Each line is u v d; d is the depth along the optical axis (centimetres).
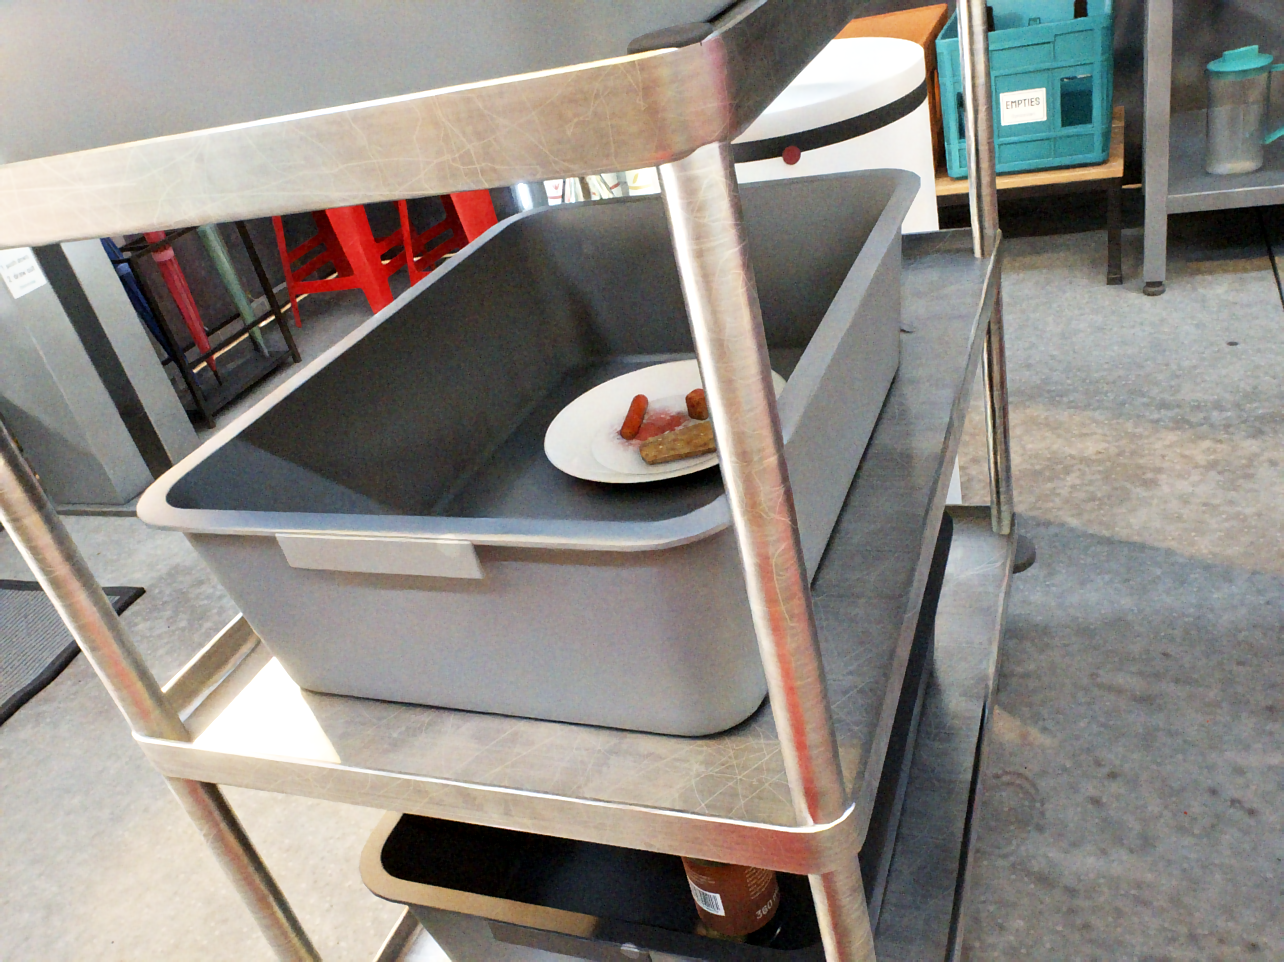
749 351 35.9
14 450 55.8
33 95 45.8
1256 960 95.3
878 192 84.7
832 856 48.2
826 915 51.0
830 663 59.5
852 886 49.8
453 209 308.1
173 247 294.9
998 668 102.6
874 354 77.2
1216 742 116.4
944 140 237.8
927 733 97.8
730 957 65.7
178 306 258.2
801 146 116.0
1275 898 99.9
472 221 274.5
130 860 137.7
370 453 78.0
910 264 106.9
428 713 63.5
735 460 38.1
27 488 56.3
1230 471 157.2
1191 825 108.4
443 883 86.0
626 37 39.0
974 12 92.9
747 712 56.3
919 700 96.5
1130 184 263.4
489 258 92.7
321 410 73.9
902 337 93.0
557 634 54.7
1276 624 129.3
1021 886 106.7
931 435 78.0
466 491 85.5
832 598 64.4
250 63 41.5
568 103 32.3
